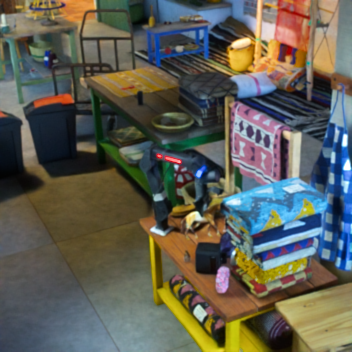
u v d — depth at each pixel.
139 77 4.822
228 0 8.933
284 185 2.630
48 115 5.002
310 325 2.358
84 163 5.170
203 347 2.933
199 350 3.076
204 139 3.848
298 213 2.478
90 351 3.101
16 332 3.255
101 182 4.832
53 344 3.159
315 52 7.316
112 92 4.502
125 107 4.208
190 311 3.122
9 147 4.910
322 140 5.400
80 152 5.385
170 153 2.885
